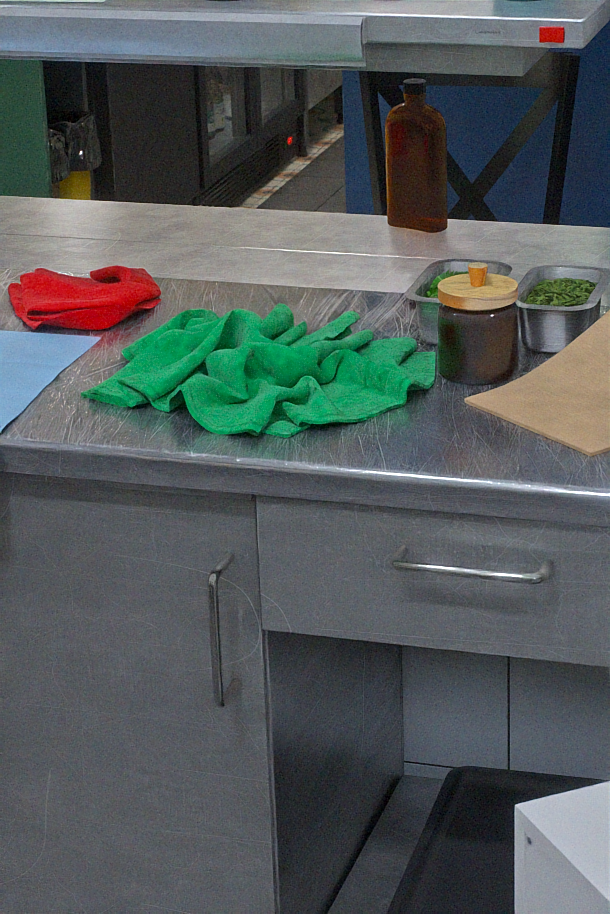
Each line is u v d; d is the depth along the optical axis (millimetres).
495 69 2726
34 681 2723
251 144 6704
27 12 2781
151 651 2656
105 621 2660
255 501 2541
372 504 2457
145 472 2528
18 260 3207
